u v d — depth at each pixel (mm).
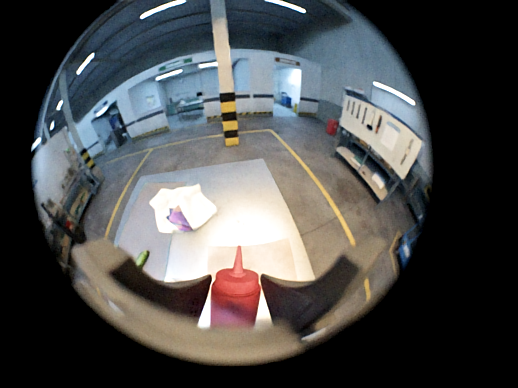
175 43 3923
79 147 1524
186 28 2530
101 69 1854
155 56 4176
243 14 1970
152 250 308
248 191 534
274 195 499
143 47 2743
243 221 419
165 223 394
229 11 1674
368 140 938
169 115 6888
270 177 590
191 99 6449
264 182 567
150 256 285
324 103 3622
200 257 312
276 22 2312
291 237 338
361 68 1037
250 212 448
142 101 3782
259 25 2879
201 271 270
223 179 609
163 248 324
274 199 483
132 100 3068
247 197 508
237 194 526
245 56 2755
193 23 2311
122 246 283
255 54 2708
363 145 1937
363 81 1265
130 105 3043
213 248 337
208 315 134
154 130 4011
